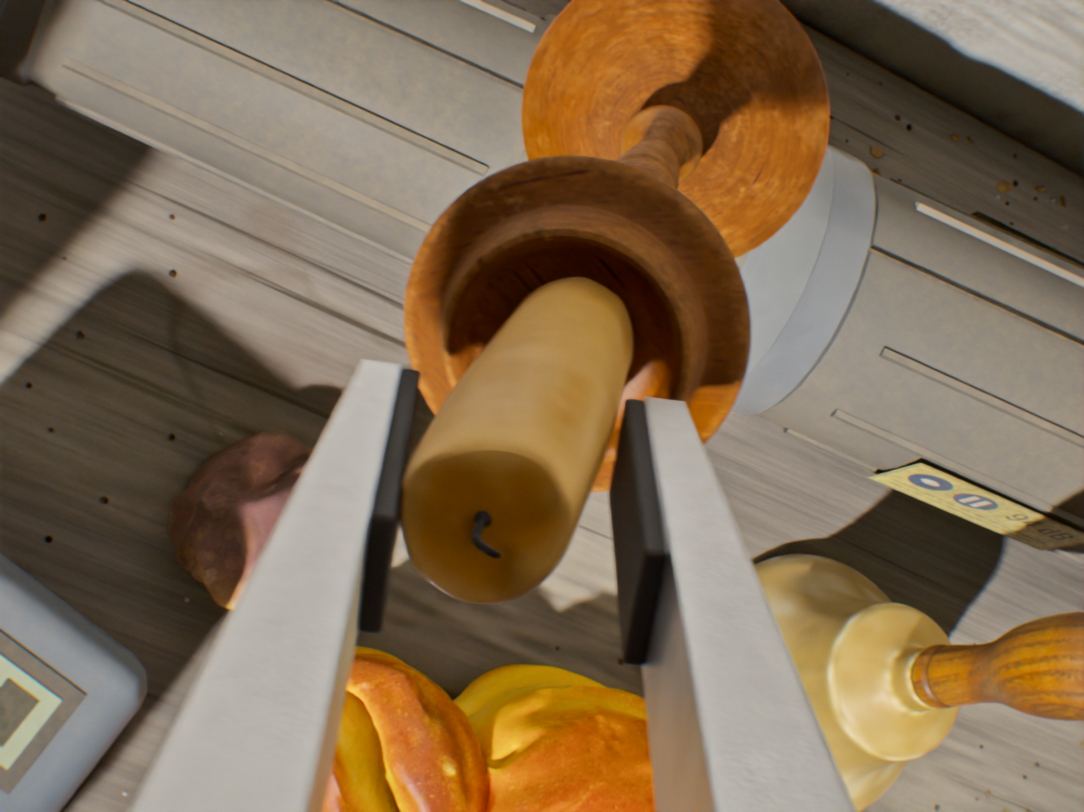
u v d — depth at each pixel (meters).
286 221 0.478
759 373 0.425
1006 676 0.397
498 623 0.477
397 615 0.466
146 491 0.447
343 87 0.384
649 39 0.299
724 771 0.103
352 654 0.132
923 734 0.455
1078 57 0.533
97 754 0.359
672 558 0.130
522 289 0.184
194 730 0.099
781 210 0.313
